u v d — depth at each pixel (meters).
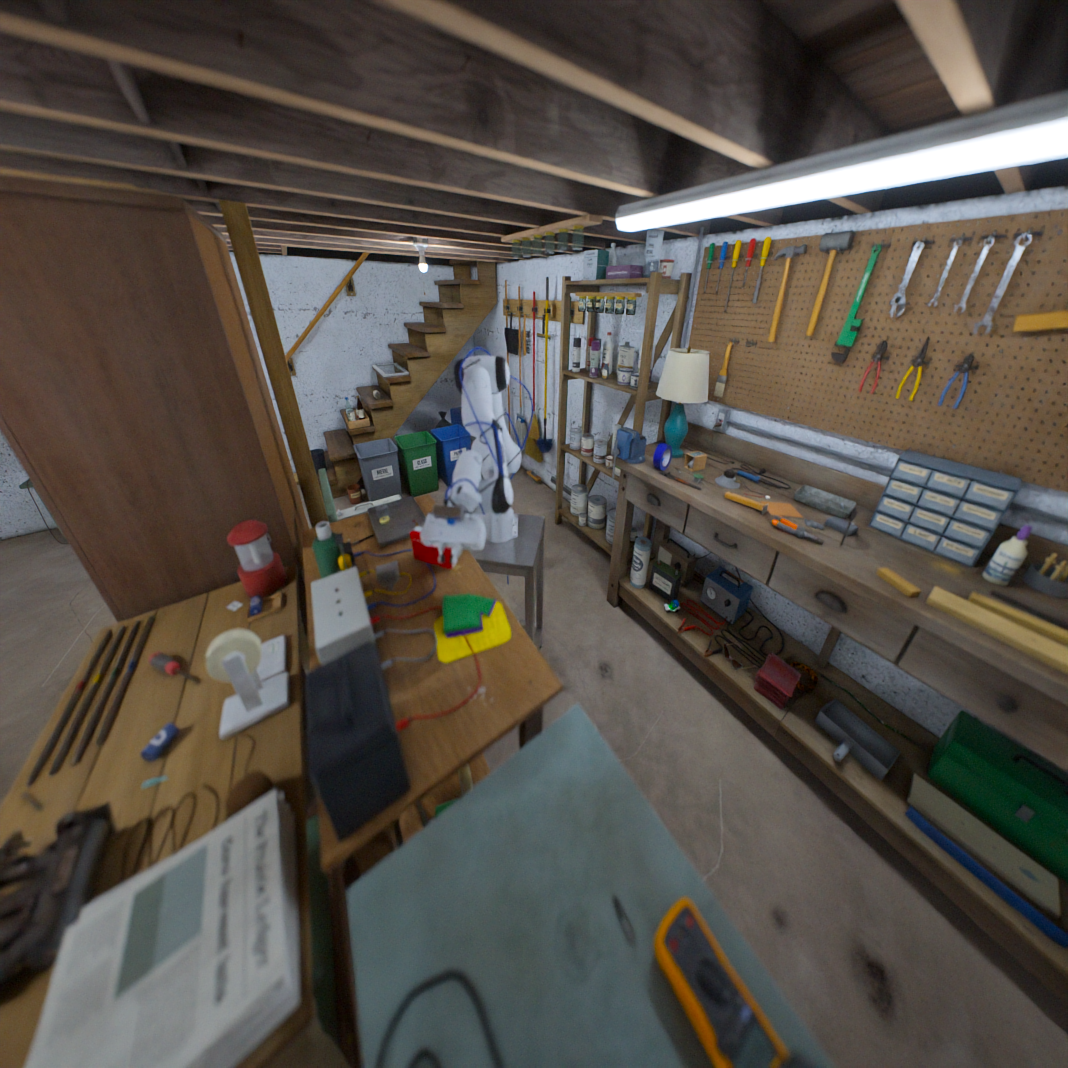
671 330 2.260
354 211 1.661
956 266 1.238
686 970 0.493
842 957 1.159
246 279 1.497
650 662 2.086
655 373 2.436
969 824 1.259
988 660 0.969
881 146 0.770
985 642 0.973
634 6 0.584
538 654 0.973
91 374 0.987
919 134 0.723
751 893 1.281
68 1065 0.450
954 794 1.343
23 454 0.963
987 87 0.588
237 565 1.343
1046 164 1.126
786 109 0.896
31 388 0.934
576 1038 0.470
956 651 1.038
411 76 0.740
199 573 1.280
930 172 0.738
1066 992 1.013
